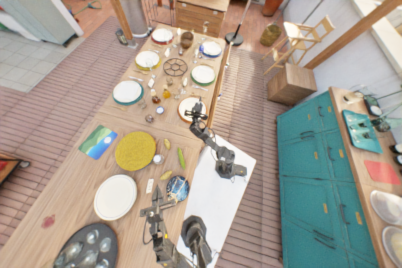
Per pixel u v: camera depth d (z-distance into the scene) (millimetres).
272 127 1952
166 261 391
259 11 3517
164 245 387
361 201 805
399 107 1031
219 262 1243
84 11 2820
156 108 1046
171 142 968
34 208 732
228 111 2009
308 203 1130
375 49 1291
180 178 848
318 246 973
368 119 1045
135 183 830
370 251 725
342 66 1565
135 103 1087
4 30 2301
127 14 2214
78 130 1677
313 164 1182
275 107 2125
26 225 699
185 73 1287
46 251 662
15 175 1416
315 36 1857
